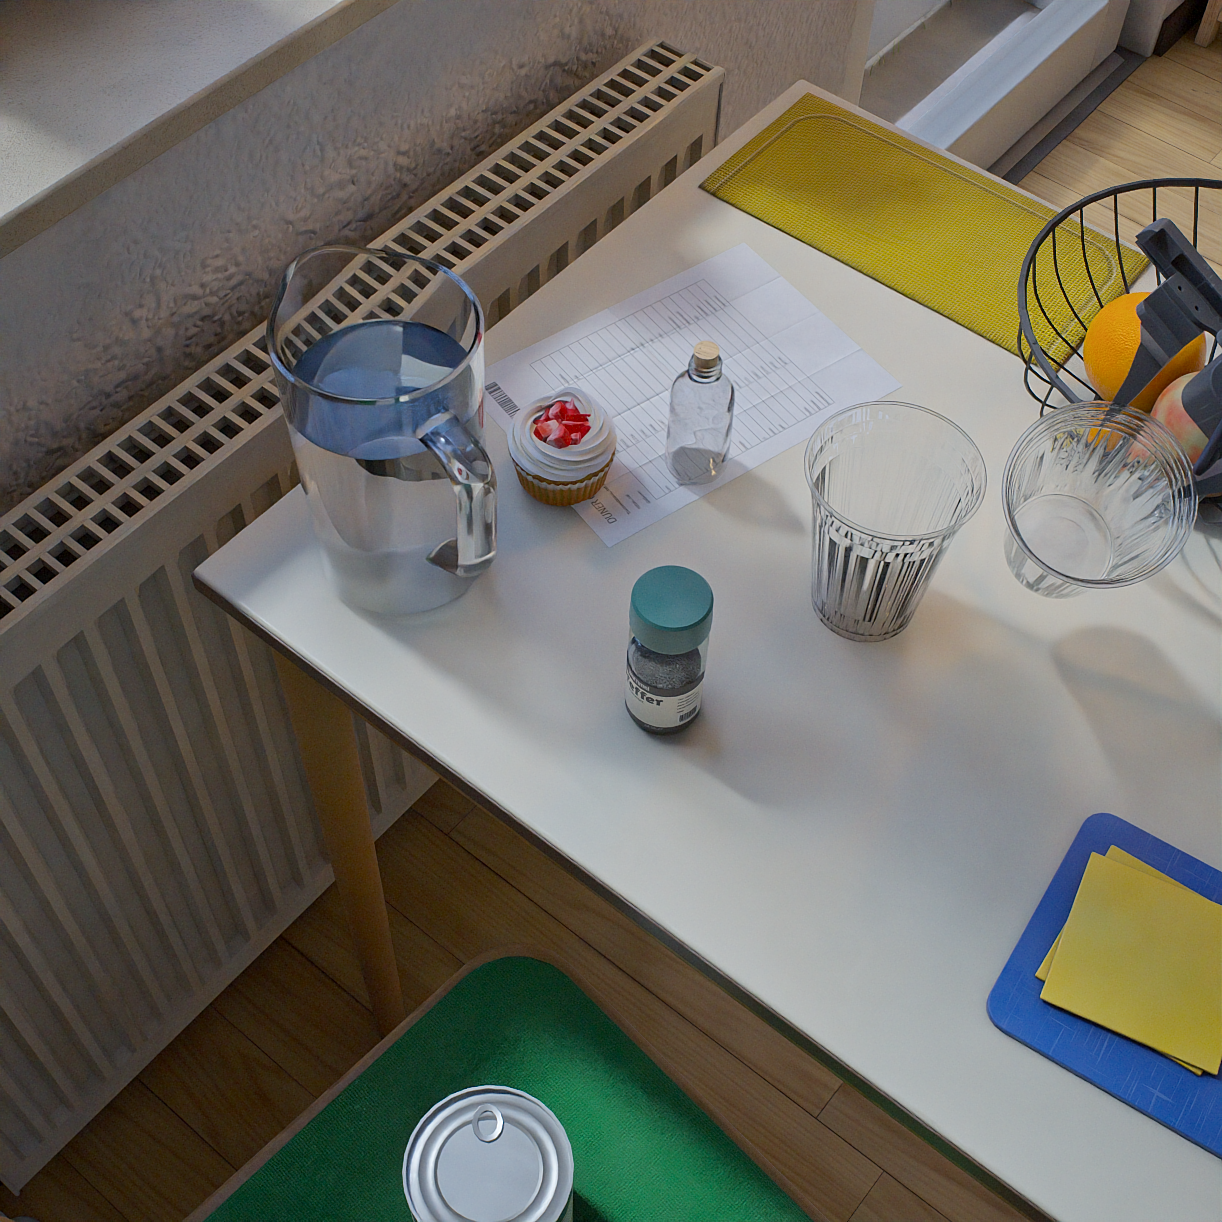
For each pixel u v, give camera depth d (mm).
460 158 1226
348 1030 1585
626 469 1024
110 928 1237
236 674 1186
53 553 984
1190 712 929
